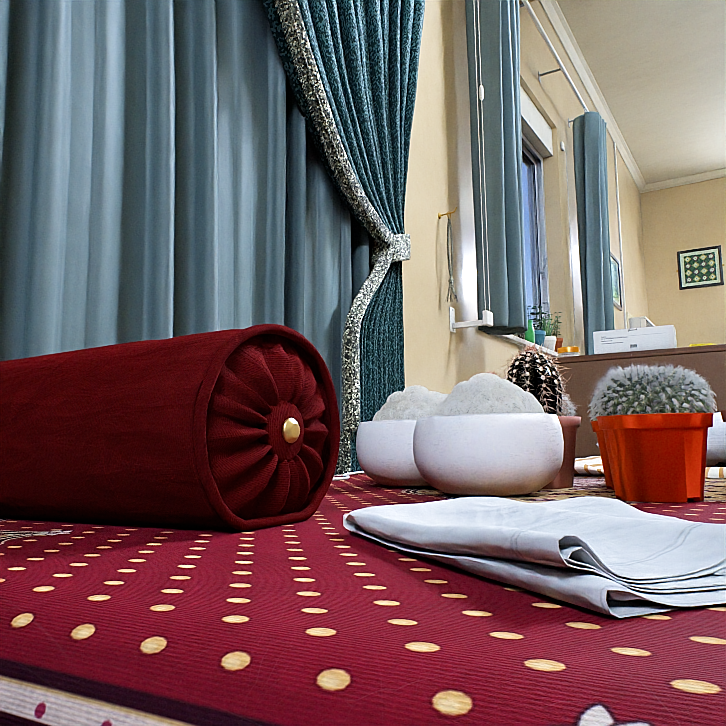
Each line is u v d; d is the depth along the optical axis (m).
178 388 0.504
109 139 1.135
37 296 1.005
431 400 0.997
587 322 4.148
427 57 2.554
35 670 0.267
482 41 2.702
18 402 0.604
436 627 0.246
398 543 0.425
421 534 0.375
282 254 1.509
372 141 1.781
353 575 0.347
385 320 1.845
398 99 1.894
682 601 0.263
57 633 0.279
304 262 1.560
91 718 0.242
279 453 0.546
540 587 0.282
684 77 5.088
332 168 1.627
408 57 1.946
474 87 2.735
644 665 0.199
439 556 0.358
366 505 0.721
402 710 0.195
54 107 1.041
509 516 0.472
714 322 6.782
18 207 1.037
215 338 0.540
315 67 1.502
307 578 0.341
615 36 4.553
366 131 1.763
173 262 1.247
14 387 0.623
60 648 0.270
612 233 5.649
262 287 1.515
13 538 0.506
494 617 0.258
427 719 0.190
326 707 0.205
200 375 0.506
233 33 1.465
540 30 3.481
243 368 0.532
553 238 4.178
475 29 2.754
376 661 0.217
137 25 1.255
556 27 4.350
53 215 1.034
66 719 0.247
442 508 0.506
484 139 2.654
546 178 4.236
